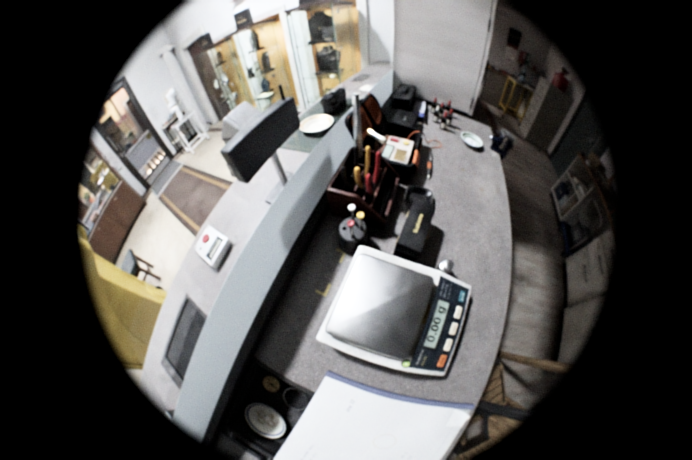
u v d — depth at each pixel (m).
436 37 0.464
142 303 0.591
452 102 0.695
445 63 0.550
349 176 0.448
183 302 0.354
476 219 0.435
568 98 1.075
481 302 0.324
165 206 1.981
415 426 0.188
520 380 0.653
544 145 2.054
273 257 0.350
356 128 0.374
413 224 0.371
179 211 1.877
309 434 0.189
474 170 0.529
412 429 0.184
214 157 2.403
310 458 0.146
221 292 0.228
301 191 0.379
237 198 0.531
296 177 0.346
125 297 0.466
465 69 0.526
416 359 0.235
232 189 0.556
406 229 0.367
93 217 1.012
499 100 2.739
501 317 0.293
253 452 0.138
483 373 0.231
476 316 0.309
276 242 0.347
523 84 1.897
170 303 0.347
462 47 0.447
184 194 2.041
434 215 0.452
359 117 0.353
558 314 0.845
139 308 0.555
